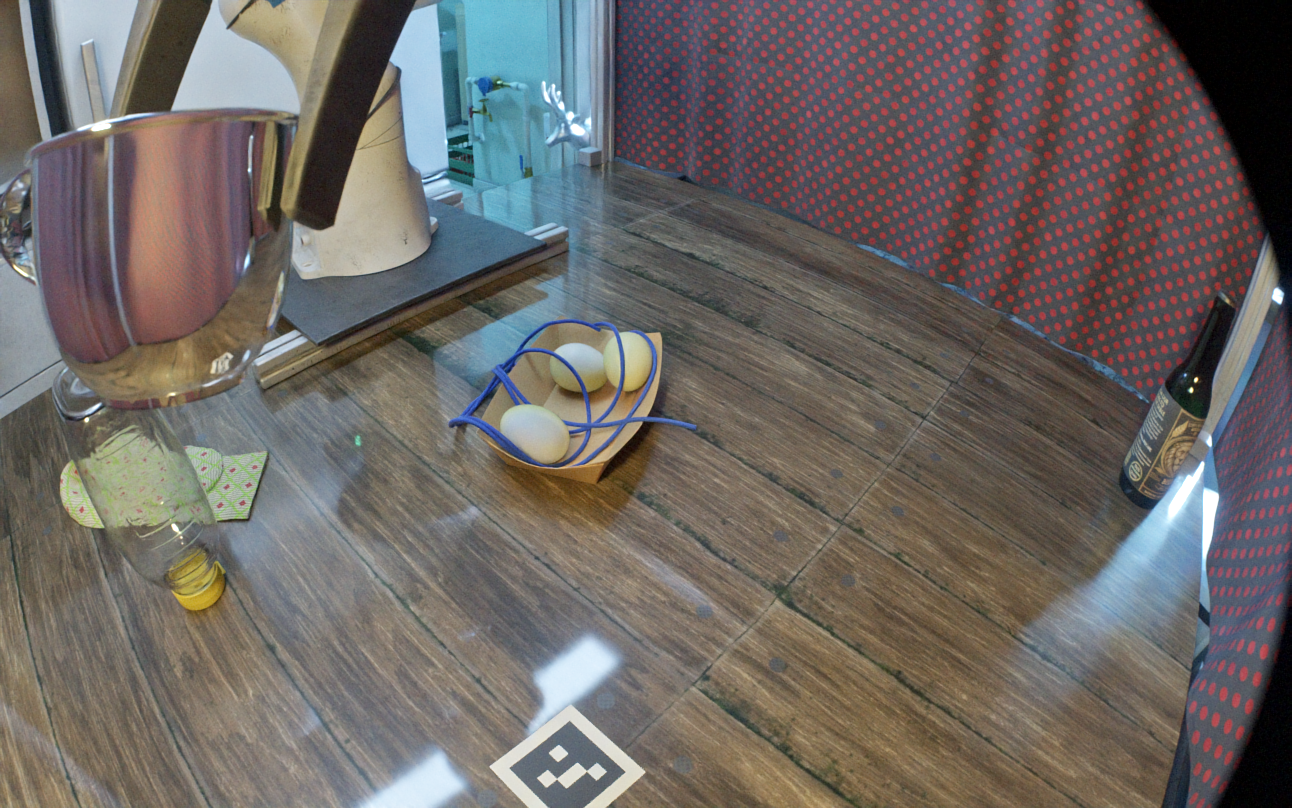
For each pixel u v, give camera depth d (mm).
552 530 472
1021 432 545
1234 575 333
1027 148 585
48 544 456
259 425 568
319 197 138
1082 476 496
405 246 709
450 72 4017
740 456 526
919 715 347
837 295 732
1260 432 370
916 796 308
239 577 440
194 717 354
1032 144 577
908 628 396
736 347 644
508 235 764
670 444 538
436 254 731
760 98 846
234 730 350
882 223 819
